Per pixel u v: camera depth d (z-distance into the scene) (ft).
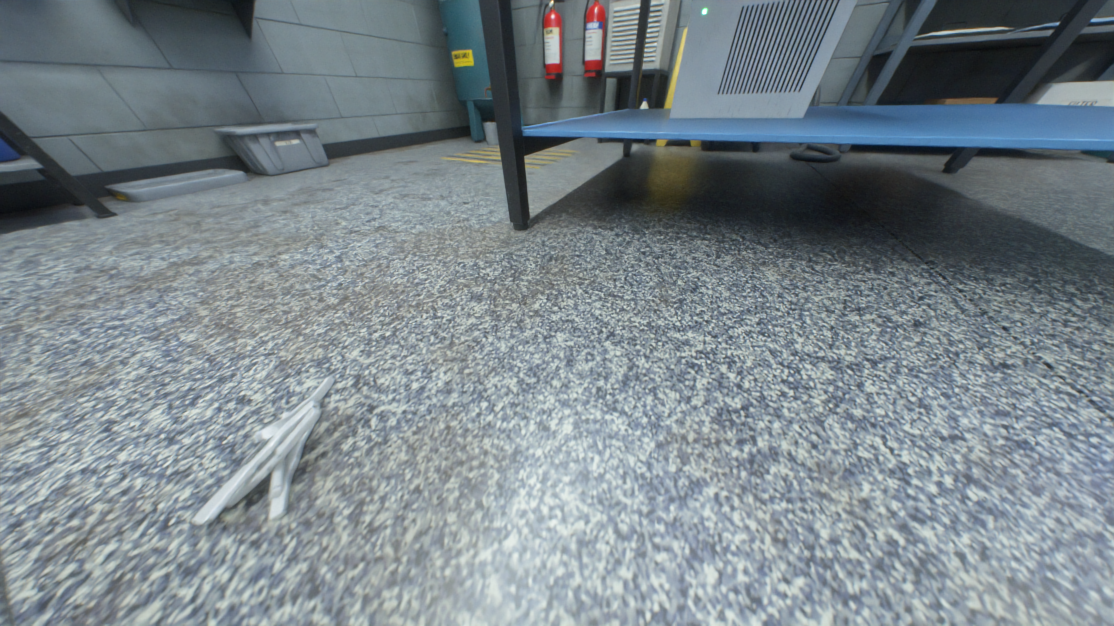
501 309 1.509
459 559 0.690
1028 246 1.939
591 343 1.283
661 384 1.091
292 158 4.737
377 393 1.091
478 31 6.115
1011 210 2.500
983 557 0.668
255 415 1.027
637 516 0.751
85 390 1.140
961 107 2.791
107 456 0.918
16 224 2.901
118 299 1.688
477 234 2.366
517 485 0.819
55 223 2.895
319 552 0.707
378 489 0.819
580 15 6.648
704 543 0.702
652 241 2.163
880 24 4.788
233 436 0.963
